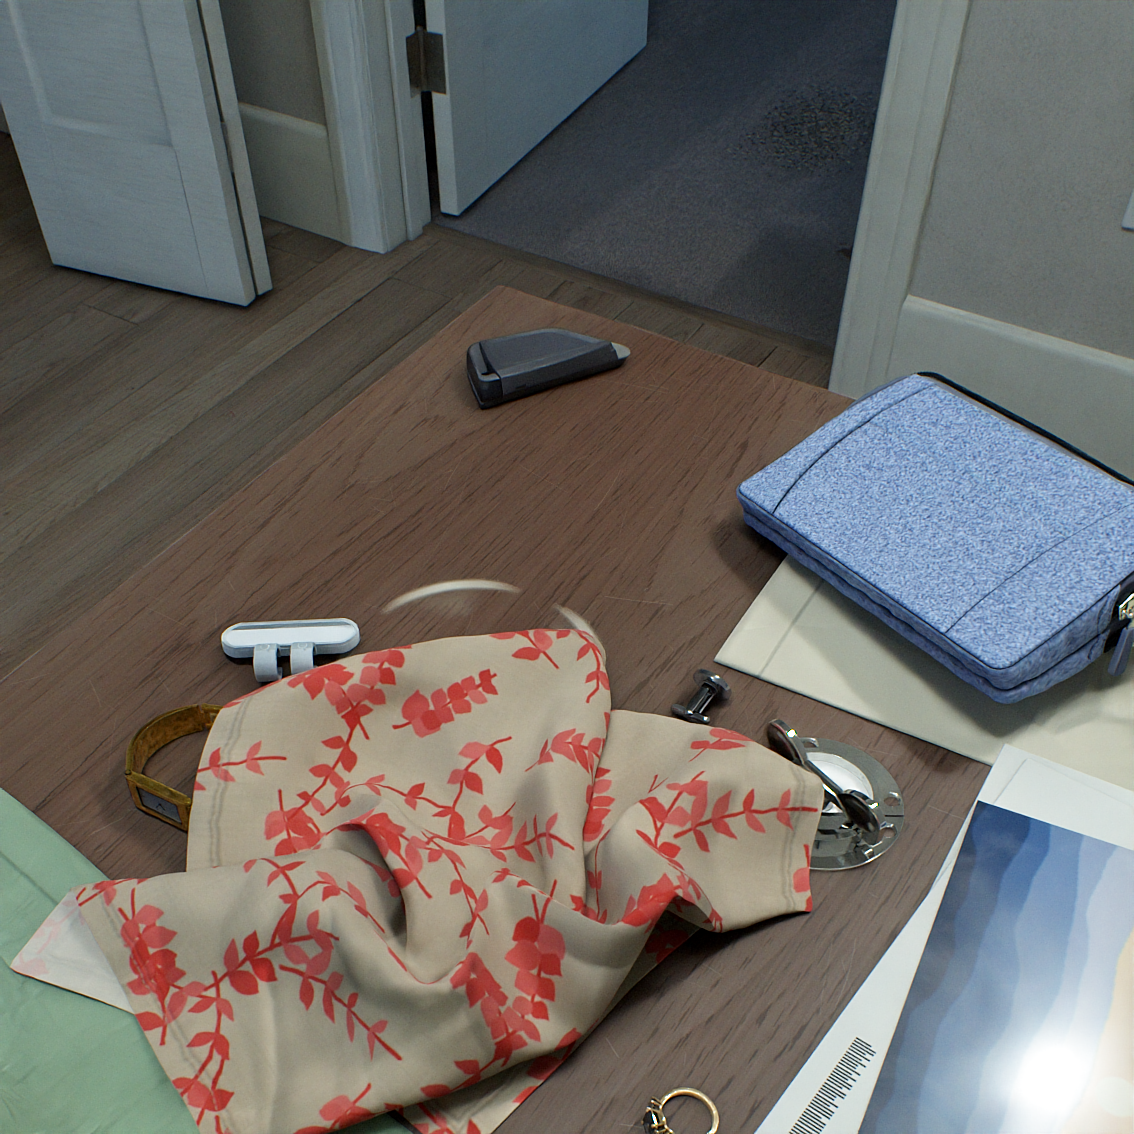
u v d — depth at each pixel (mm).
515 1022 399
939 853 470
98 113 1941
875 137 1641
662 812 441
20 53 1907
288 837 470
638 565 571
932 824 479
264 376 1994
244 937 426
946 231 1682
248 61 2110
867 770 487
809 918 454
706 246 2219
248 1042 416
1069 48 1467
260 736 481
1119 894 453
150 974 436
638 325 2068
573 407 646
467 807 482
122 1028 429
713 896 439
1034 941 441
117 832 482
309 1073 409
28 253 2238
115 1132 406
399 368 670
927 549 514
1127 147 1503
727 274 2161
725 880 449
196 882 444
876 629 541
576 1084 415
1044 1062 413
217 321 2093
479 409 646
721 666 531
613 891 427
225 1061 415
